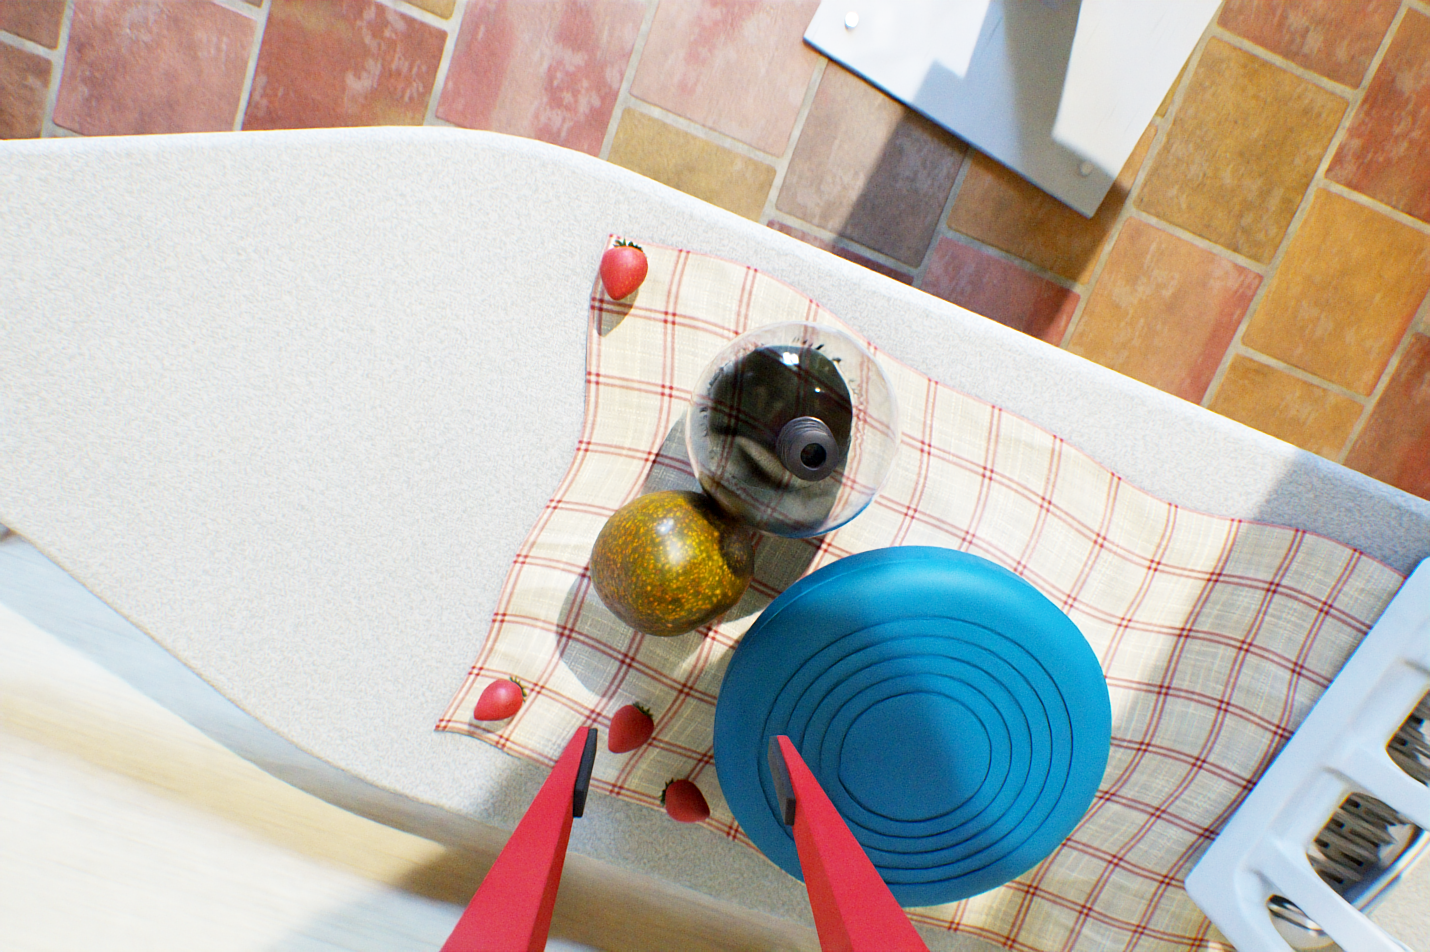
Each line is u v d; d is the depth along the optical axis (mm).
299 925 479
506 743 482
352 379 437
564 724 482
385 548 458
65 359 431
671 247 422
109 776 530
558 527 456
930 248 1277
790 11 1198
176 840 503
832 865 140
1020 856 436
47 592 687
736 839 501
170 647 468
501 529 457
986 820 430
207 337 430
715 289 429
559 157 416
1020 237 1275
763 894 513
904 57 1203
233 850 511
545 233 423
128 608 462
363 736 483
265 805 556
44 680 589
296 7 1181
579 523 456
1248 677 486
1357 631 481
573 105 1219
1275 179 1265
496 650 471
